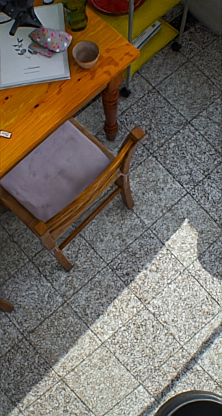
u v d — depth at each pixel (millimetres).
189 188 2421
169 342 2255
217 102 2527
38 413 2173
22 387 2201
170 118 2503
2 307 2182
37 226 1456
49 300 2296
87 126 2491
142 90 2538
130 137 1554
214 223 2382
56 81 1695
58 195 1882
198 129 2491
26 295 2300
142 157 2455
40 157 1917
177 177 2433
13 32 1487
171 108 2516
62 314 2282
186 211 2395
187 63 2577
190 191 2418
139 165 2446
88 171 1905
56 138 1935
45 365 2227
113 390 2203
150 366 2229
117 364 2231
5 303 2180
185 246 2357
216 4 2393
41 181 1892
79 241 2360
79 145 1923
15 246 2353
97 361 2234
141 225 2379
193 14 2643
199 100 2528
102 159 1925
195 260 2342
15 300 2294
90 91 1686
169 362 2233
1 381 2206
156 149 2465
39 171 1903
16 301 2293
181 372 2222
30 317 2277
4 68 1687
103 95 1983
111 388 2205
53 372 2220
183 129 2490
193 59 2584
